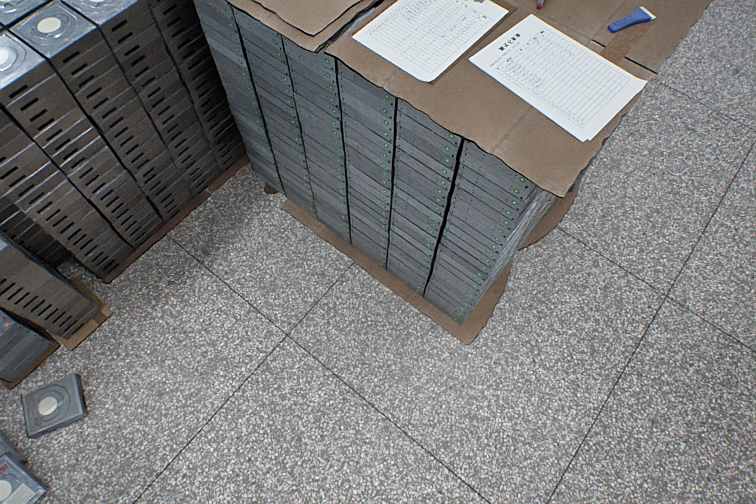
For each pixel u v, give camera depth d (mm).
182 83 1669
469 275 1490
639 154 2201
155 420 1667
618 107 1024
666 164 2179
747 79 2416
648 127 2270
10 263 1341
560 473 1617
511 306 1871
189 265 1922
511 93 1040
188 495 1569
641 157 2193
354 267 1931
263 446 1637
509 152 973
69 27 1294
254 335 1803
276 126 1618
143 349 1773
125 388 1712
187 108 1720
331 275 1914
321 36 1097
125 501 1558
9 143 1284
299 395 1712
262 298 1867
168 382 1723
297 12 1125
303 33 1102
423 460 1627
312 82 1281
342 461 1621
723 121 2294
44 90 1278
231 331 1808
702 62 2461
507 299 1883
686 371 1774
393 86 1046
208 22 1410
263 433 1655
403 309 1858
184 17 1492
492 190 1119
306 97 1358
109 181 1625
